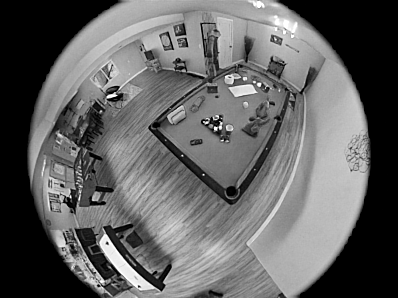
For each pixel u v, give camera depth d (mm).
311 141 1146
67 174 1407
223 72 1467
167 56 2528
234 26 1201
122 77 3308
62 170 1171
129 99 2903
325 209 301
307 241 278
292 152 1578
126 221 1534
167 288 792
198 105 1219
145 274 579
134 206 1640
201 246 1282
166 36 1528
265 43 1584
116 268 495
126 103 2831
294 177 1288
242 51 2547
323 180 531
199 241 1322
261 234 1076
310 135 1241
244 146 1002
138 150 2043
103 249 639
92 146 2522
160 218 1527
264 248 759
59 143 1099
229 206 1478
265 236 958
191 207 1548
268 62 2340
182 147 1040
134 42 2069
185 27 1085
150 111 2407
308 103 1638
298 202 833
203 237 1343
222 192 852
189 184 1680
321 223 255
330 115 554
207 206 1525
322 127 823
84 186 952
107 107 3248
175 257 1219
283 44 1050
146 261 1164
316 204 480
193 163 971
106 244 656
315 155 897
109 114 2922
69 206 1415
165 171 1806
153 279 560
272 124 1045
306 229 406
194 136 1110
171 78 2910
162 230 1444
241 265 998
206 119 1105
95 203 1337
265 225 1166
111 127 2560
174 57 2442
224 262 1092
